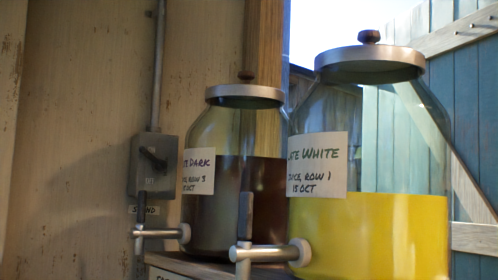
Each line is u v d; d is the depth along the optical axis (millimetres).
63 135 963
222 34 1156
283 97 877
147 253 920
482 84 1903
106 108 1008
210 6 1146
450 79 2074
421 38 2245
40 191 935
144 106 1049
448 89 2081
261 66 1124
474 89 1941
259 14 1138
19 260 908
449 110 2066
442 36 2109
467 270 1902
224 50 1155
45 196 938
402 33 2428
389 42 2530
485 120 1874
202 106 1116
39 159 938
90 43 1002
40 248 927
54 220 943
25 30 864
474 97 1937
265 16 1140
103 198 991
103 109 1005
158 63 1038
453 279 1968
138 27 1055
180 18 1106
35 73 946
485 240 1799
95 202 983
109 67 1018
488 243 1784
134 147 1007
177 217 1066
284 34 5462
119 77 1027
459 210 1967
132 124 1033
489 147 1845
